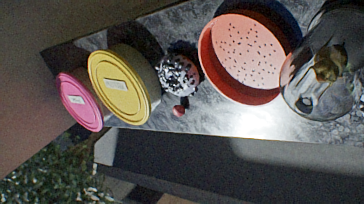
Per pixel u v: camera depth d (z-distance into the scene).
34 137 0.890
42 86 0.908
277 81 0.441
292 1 0.368
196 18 0.471
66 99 0.832
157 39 0.552
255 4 0.399
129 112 0.656
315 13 0.359
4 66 0.839
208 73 0.493
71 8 0.974
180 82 0.528
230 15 0.405
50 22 0.927
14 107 0.855
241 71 0.472
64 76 0.750
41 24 0.909
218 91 0.495
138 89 0.586
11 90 0.850
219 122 0.570
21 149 0.865
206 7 0.449
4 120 0.837
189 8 0.469
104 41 0.660
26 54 0.879
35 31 0.897
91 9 1.022
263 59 0.435
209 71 0.495
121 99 0.647
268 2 0.387
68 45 0.767
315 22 0.347
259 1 0.393
